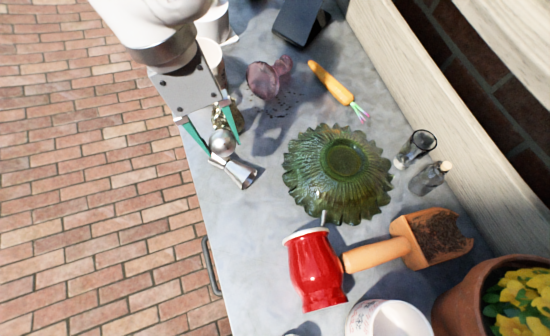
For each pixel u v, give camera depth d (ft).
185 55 1.116
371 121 2.272
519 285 1.262
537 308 1.167
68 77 5.614
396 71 2.274
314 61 2.474
